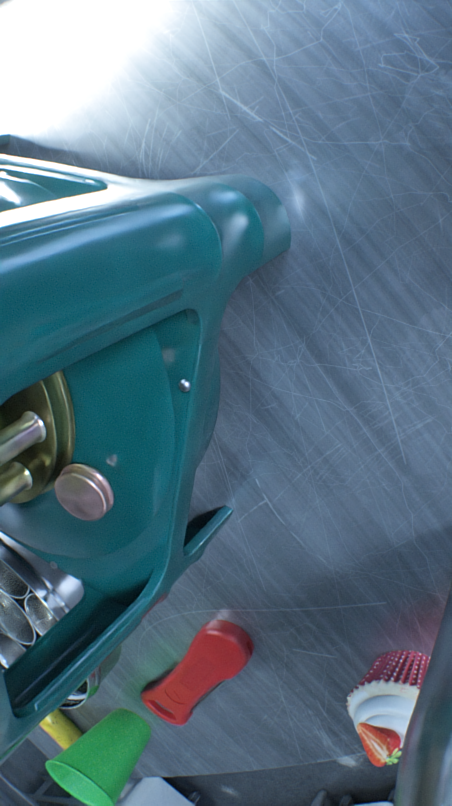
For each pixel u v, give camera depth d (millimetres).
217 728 518
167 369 259
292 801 2079
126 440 280
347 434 333
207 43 276
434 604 351
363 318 302
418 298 285
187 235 220
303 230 298
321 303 310
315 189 286
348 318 306
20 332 153
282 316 323
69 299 168
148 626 492
